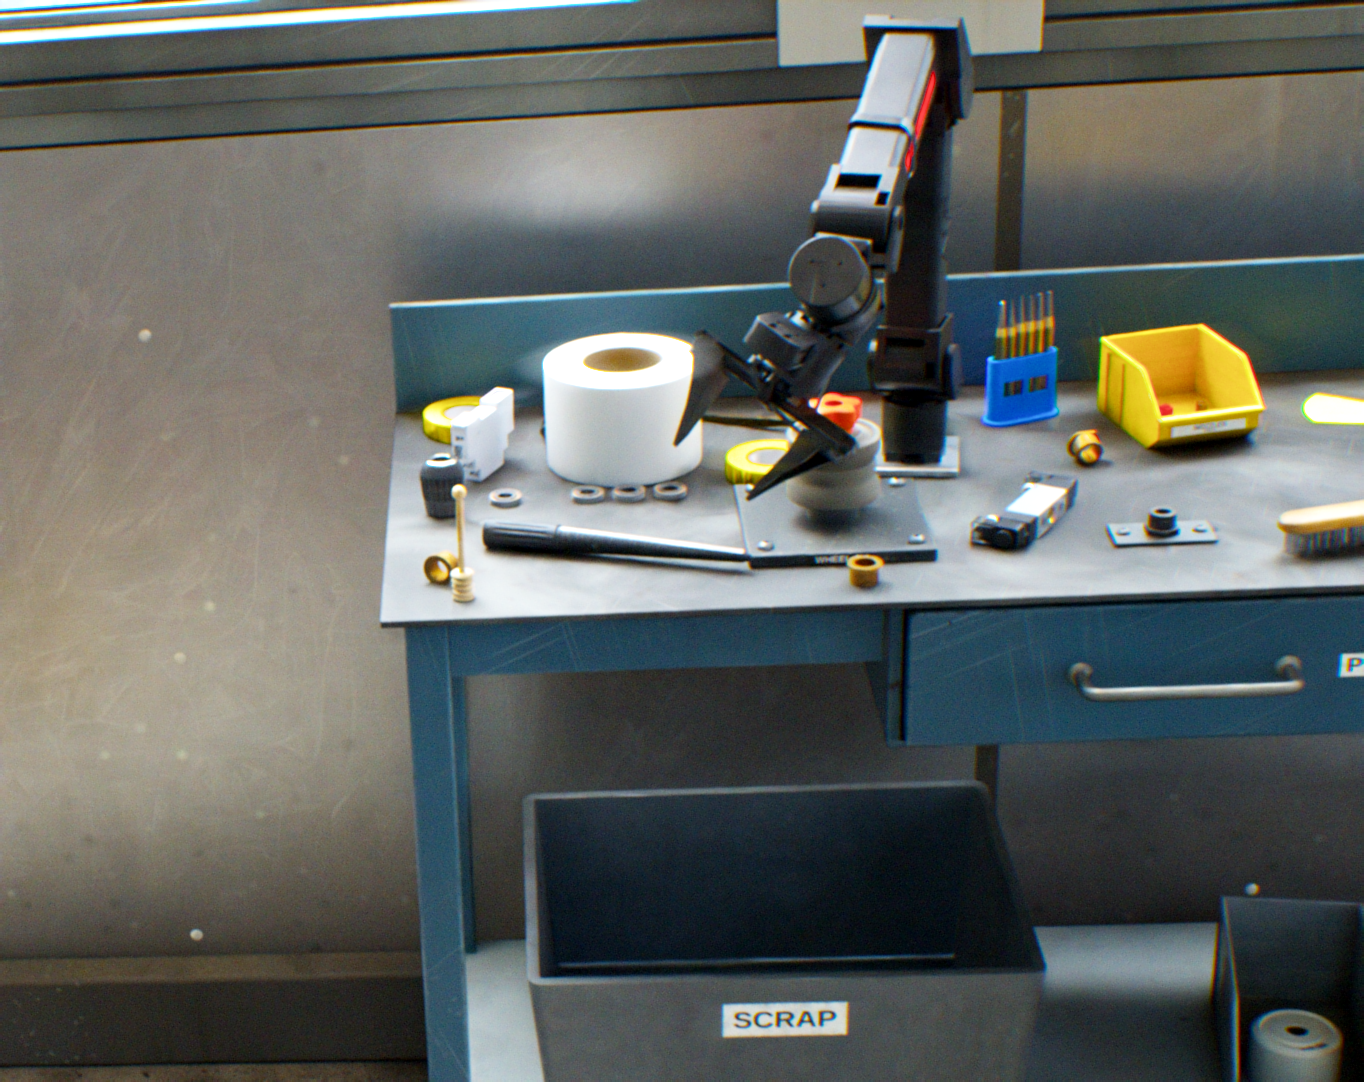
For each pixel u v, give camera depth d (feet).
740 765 10.905
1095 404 9.357
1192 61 9.516
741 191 9.903
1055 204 9.795
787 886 10.212
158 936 11.553
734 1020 9.100
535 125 9.883
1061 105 9.640
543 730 10.935
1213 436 8.956
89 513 10.743
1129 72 9.557
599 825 10.215
